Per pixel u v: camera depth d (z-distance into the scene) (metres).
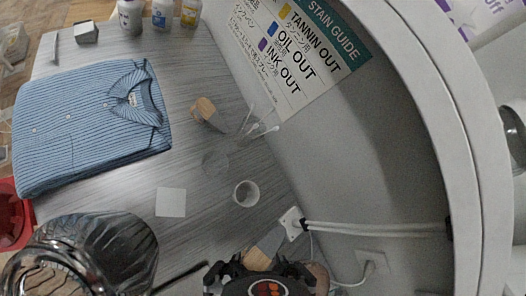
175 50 0.402
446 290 0.131
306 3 0.221
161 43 0.384
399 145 0.194
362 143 0.245
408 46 0.055
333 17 0.200
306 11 0.229
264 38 0.331
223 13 0.416
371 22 0.064
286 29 0.277
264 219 0.366
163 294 0.187
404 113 0.176
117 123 0.247
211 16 0.475
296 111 0.339
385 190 0.230
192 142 0.345
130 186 0.247
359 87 0.218
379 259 0.255
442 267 0.146
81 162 0.186
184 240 0.263
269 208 0.383
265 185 0.402
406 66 0.060
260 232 0.348
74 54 0.232
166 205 0.263
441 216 0.152
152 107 0.312
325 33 0.223
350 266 0.344
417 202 0.185
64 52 0.215
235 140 0.404
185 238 0.266
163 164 0.296
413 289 0.193
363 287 0.318
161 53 0.374
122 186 0.238
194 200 0.304
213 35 0.508
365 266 0.268
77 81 0.215
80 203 0.181
